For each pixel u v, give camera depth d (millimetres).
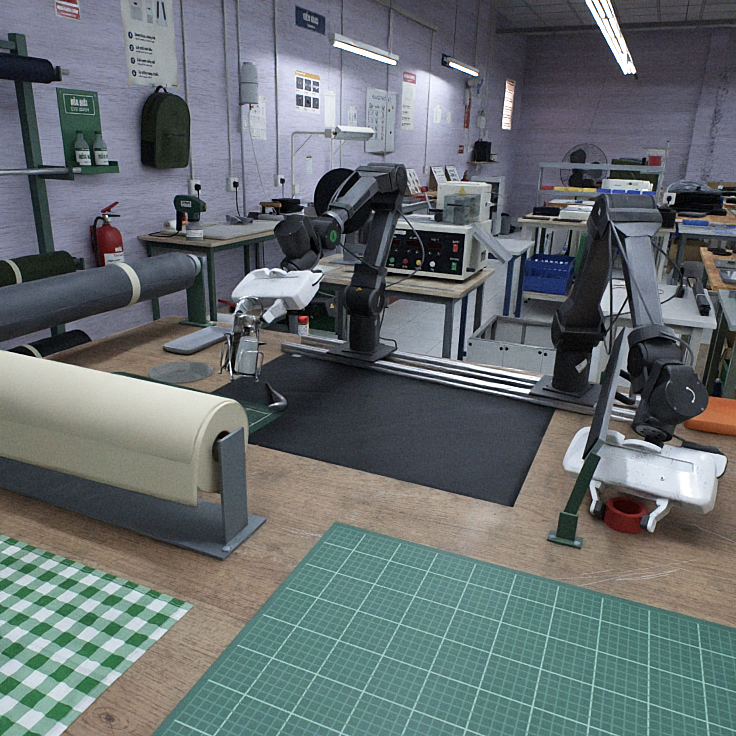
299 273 1182
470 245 2645
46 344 2890
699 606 735
